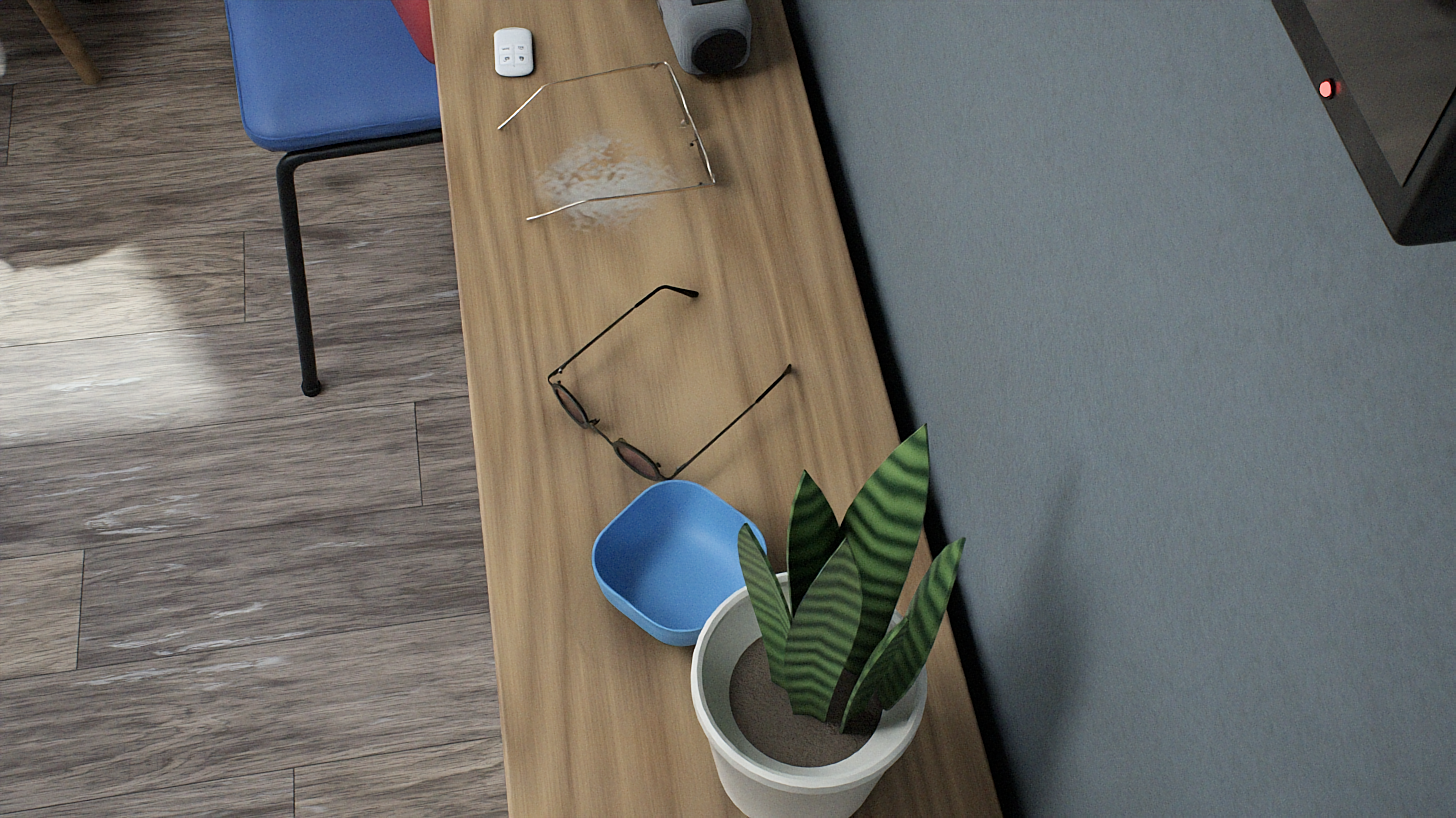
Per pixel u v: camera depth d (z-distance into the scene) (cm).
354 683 194.4
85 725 190.3
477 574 203.1
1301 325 63.8
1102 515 88.0
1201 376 73.4
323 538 205.0
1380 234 57.6
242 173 238.1
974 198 104.3
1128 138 78.5
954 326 112.3
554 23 146.0
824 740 99.3
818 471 120.7
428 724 191.9
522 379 124.2
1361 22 43.1
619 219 133.6
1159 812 85.1
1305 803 68.6
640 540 115.5
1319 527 64.4
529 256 131.0
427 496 209.1
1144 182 77.2
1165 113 74.0
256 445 212.3
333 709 192.4
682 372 125.2
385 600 200.6
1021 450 100.7
